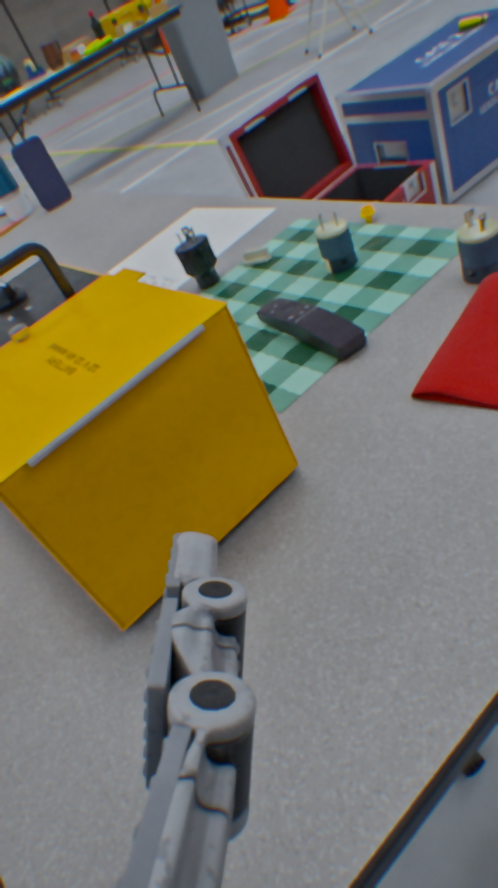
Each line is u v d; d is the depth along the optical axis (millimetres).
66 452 373
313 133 2389
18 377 449
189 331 400
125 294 487
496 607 366
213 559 173
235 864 319
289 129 2321
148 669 120
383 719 344
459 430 479
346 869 299
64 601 506
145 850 80
